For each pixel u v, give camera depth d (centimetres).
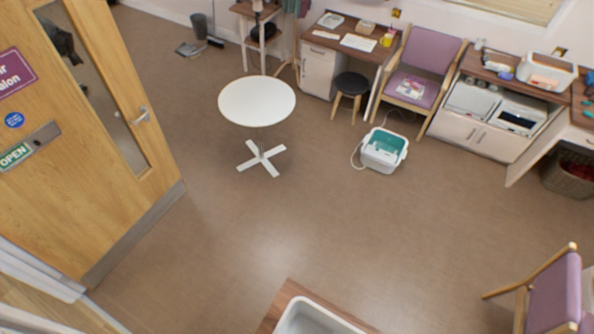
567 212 265.1
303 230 248.9
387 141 305.1
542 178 282.3
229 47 414.0
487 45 269.2
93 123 162.5
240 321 206.0
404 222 255.5
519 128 260.2
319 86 332.5
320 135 315.6
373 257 236.1
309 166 290.1
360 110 341.0
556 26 234.4
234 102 234.4
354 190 274.3
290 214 257.7
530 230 253.4
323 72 316.9
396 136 295.8
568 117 220.9
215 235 244.3
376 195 271.6
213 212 257.1
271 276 225.2
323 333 120.9
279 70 365.7
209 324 204.3
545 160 302.1
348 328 113.2
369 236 246.9
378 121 330.7
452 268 232.0
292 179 280.2
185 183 274.6
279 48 389.8
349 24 311.8
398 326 206.3
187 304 211.7
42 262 175.4
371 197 270.1
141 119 182.1
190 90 355.6
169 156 228.8
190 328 202.5
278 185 275.7
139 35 428.5
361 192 273.2
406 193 273.6
